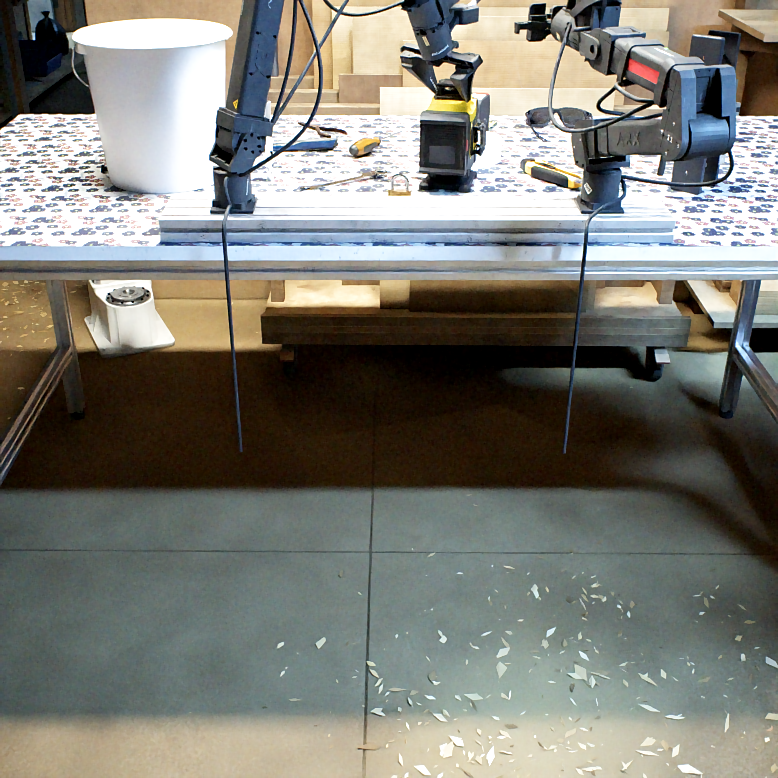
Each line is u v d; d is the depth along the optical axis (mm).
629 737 1765
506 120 2335
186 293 3385
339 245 1623
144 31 1925
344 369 2968
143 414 2732
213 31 1892
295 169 1987
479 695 1849
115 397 2813
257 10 1523
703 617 2036
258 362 3003
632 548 2232
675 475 2487
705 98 1379
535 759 1719
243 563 2179
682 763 1716
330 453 2566
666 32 2878
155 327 3080
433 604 2066
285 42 2997
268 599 2077
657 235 1633
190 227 1616
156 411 2747
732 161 1510
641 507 2368
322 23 2892
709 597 2090
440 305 2878
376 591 2100
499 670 1902
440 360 3022
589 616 2037
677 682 1880
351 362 3007
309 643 1965
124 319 2997
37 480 2453
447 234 1627
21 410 2310
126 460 2533
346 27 2886
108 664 1913
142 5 2948
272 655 1936
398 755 1728
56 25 6235
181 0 2941
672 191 1878
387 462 2531
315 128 2240
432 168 1821
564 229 1633
